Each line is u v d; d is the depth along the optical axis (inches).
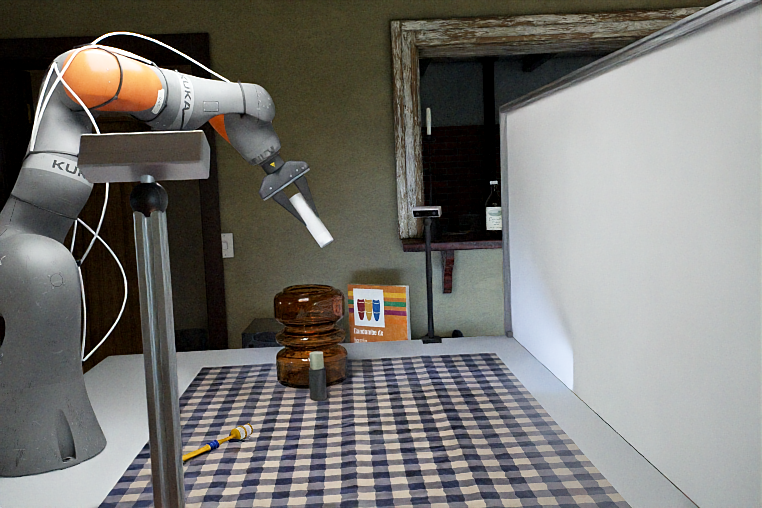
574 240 69.26
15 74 152.57
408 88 145.40
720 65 41.68
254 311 150.11
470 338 97.41
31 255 56.56
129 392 78.40
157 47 144.30
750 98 38.82
